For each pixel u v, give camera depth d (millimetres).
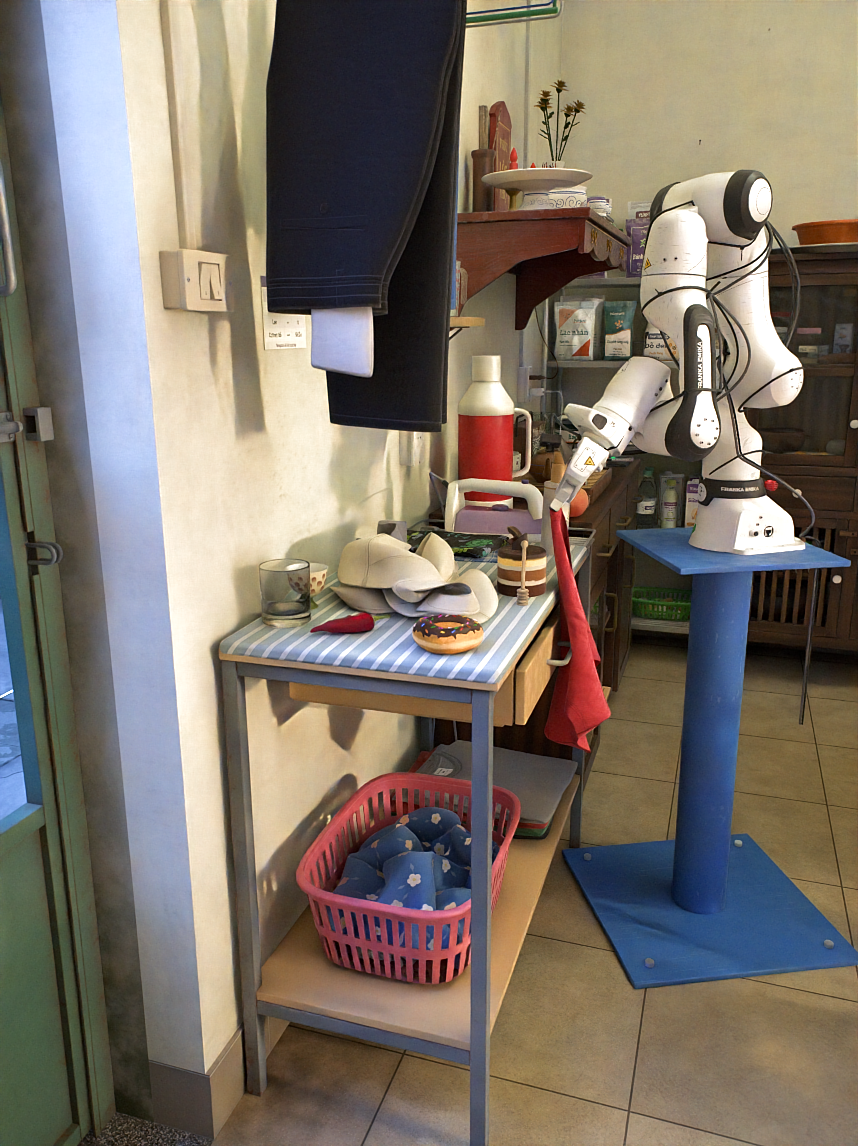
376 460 1990
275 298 1264
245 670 1390
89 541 1299
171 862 1397
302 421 1635
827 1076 1633
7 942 1319
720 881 2037
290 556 1629
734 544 1815
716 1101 1580
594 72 3468
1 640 3922
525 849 1952
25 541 1270
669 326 1585
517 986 1848
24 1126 1386
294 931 1694
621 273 3609
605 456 1540
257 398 1476
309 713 1756
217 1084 1507
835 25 3204
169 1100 1522
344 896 1502
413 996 1529
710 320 1570
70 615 1341
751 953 1924
